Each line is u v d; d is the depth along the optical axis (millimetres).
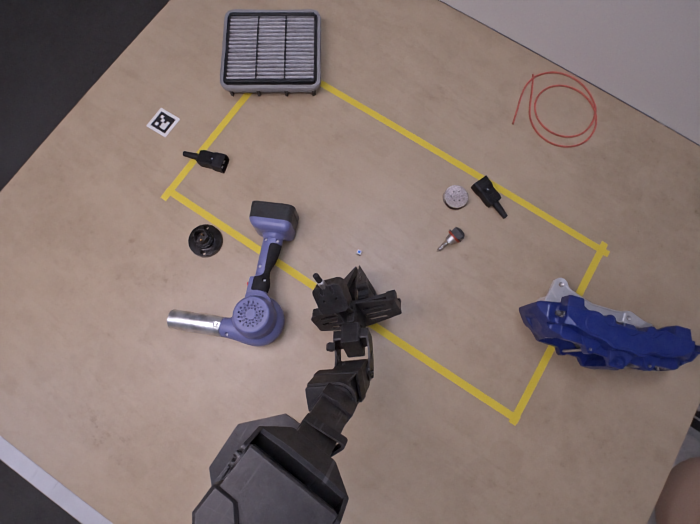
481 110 889
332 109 881
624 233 836
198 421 743
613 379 774
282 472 337
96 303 784
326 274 805
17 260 798
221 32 917
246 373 763
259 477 333
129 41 1788
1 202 823
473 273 812
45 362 759
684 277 819
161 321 780
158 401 749
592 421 757
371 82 897
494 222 835
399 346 779
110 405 746
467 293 803
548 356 780
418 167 857
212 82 889
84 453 727
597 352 672
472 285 807
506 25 906
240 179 843
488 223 834
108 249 807
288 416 740
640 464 743
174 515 709
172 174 843
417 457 738
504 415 756
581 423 756
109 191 832
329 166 853
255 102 881
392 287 803
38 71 1748
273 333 723
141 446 732
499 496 727
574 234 833
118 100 876
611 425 756
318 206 834
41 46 1775
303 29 868
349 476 729
